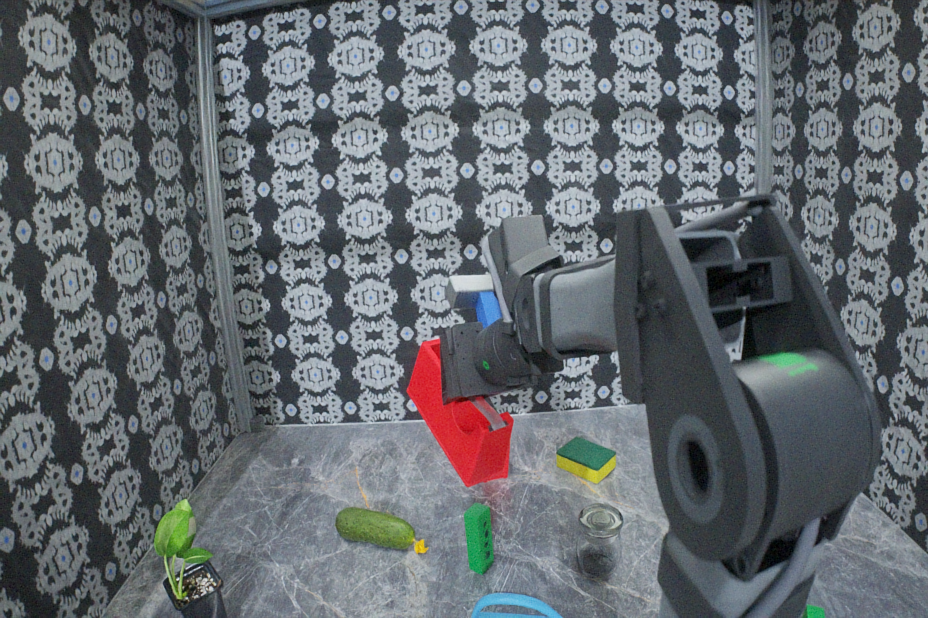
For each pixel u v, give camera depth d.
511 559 0.725
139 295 0.749
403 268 1.076
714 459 0.163
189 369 0.910
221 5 0.896
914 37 0.554
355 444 1.070
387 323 1.104
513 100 1.001
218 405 1.024
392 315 1.100
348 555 0.739
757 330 0.226
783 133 0.960
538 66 0.986
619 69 0.992
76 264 0.588
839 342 0.176
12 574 0.413
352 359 1.121
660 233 0.187
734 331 0.238
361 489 0.910
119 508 0.650
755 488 0.145
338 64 0.966
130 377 0.714
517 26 0.964
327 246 1.057
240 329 1.092
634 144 1.032
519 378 0.530
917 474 0.616
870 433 0.159
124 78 0.680
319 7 0.933
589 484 0.895
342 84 0.976
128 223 0.717
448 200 1.046
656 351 0.198
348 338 1.108
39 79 0.484
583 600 0.637
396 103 0.992
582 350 0.379
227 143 0.990
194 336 0.936
